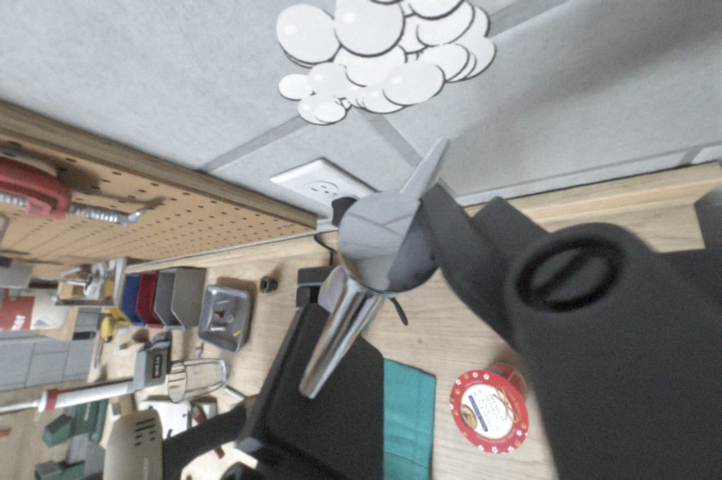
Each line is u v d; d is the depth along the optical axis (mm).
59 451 2257
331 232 475
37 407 2097
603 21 126
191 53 142
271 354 601
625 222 322
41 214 233
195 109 182
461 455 370
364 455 61
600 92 168
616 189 277
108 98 173
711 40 135
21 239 447
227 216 330
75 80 159
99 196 269
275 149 232
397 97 171
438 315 420
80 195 267
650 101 176
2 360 2094
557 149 230
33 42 136
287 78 157
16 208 303
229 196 291
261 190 316
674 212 302
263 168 265
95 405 1009
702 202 348
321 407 61
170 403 751
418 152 237
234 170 269
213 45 137
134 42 136
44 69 151
